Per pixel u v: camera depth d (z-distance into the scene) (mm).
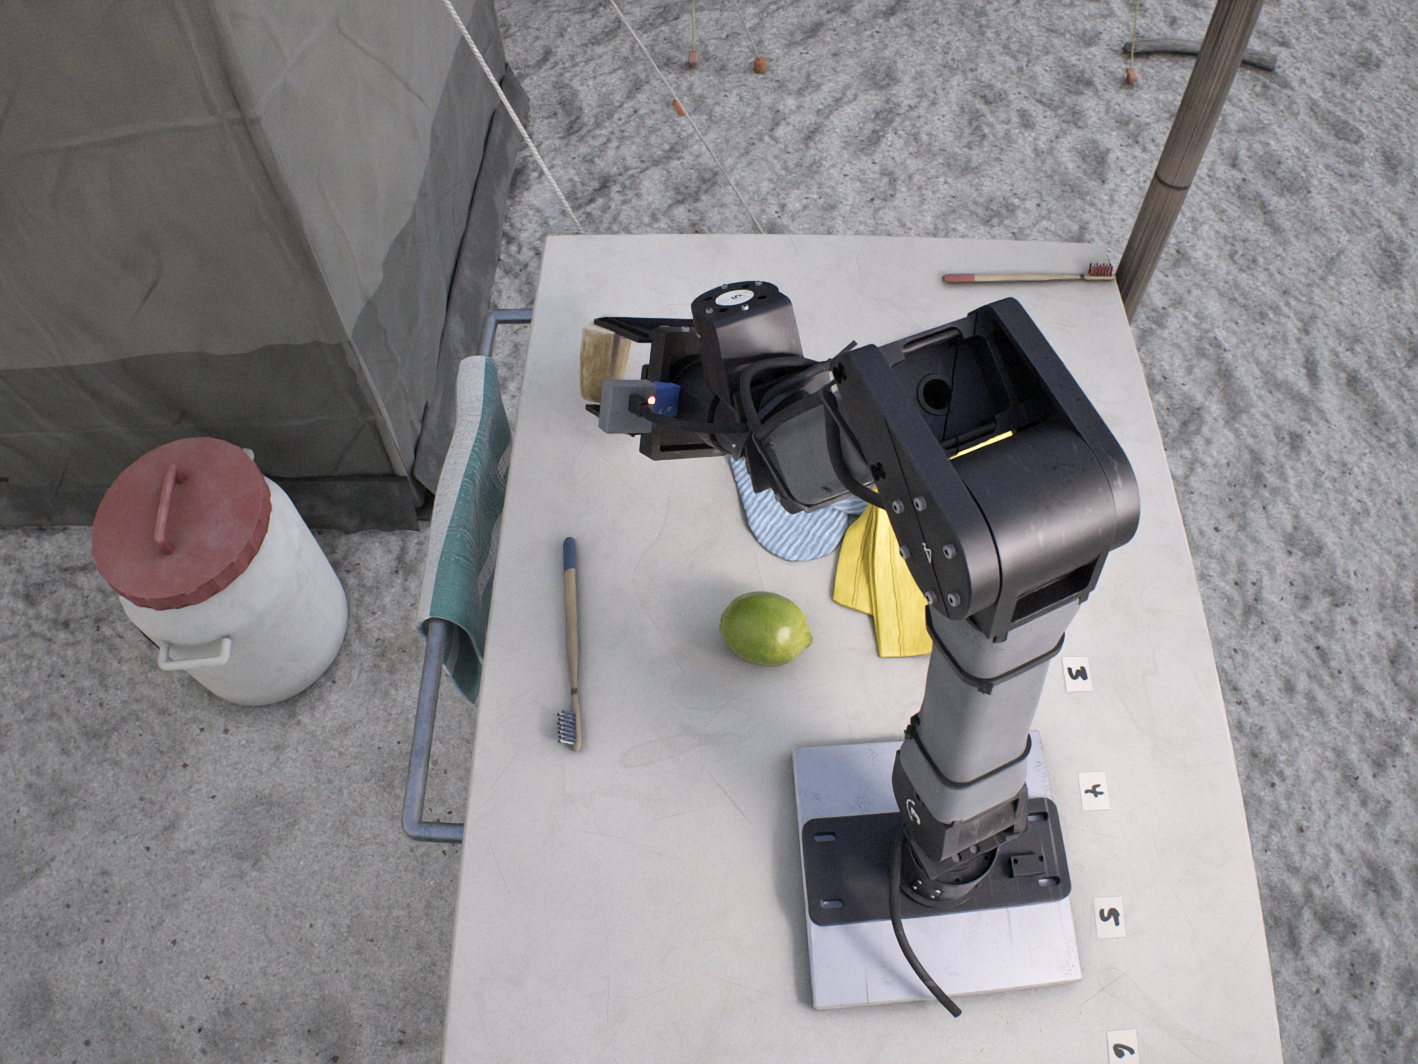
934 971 668
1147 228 979
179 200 1189
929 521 407
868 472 515
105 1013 1362
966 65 2534
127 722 1619
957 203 2244
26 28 962
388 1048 1353
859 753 754
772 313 666
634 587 847
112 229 1210
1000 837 643
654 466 909
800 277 1028
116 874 1480
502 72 2321
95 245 1231
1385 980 1349
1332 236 2205
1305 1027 1324
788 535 866
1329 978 1360
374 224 1465
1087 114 2428
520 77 2528
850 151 2341
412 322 1680
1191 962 673
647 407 708
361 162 1385
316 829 1527
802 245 1053
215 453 1451
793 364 669
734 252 1048
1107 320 995
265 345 1440
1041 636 450
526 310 1028
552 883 719
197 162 1141
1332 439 1890
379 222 1474
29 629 1713
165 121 1083
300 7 1141
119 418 1561
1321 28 2706
